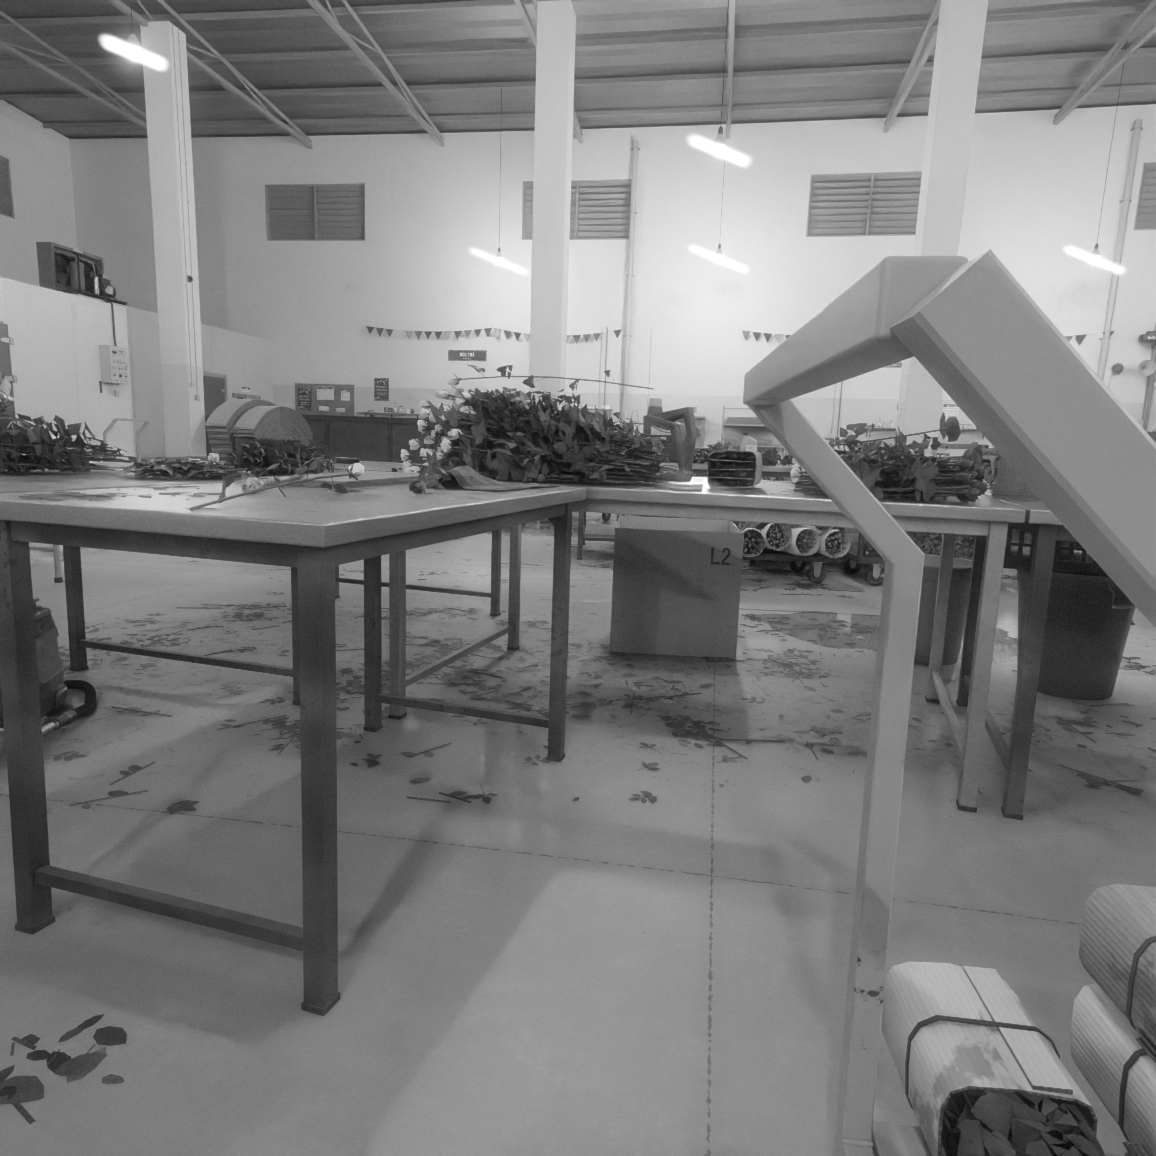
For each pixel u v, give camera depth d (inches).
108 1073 47.13
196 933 59.95
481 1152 42.55
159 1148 42.42
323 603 48.09
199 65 565.24
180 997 53.31
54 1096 45.53
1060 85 586.25
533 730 103.16
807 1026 52.44
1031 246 633.33
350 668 127.42
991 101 610.53
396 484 84.03
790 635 160.40
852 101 613.94
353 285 729.51
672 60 571.65
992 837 79.06
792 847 75.44
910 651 30.92
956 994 36.65
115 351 507.10
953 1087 31.90
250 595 181.58
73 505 51.28
